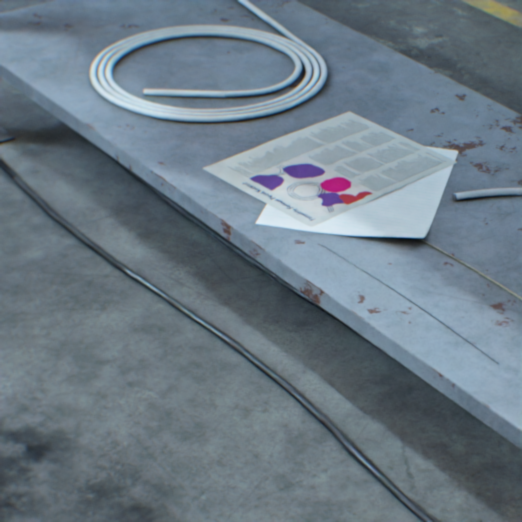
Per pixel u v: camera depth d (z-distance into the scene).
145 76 2.043
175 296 1.951
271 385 1.793
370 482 1.647
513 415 1.418
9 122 2.368
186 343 1.860
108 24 2.198
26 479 1.619
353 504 1.613
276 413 1.746
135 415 1.728
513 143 1.922
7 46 2.110
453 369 1.478
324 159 1.848
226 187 1.778
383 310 1.564
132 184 2.209
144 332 1.876
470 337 1.529
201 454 1.673
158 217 2.128
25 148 2.292
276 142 1.884
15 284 1.956
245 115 1.934
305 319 1.921
